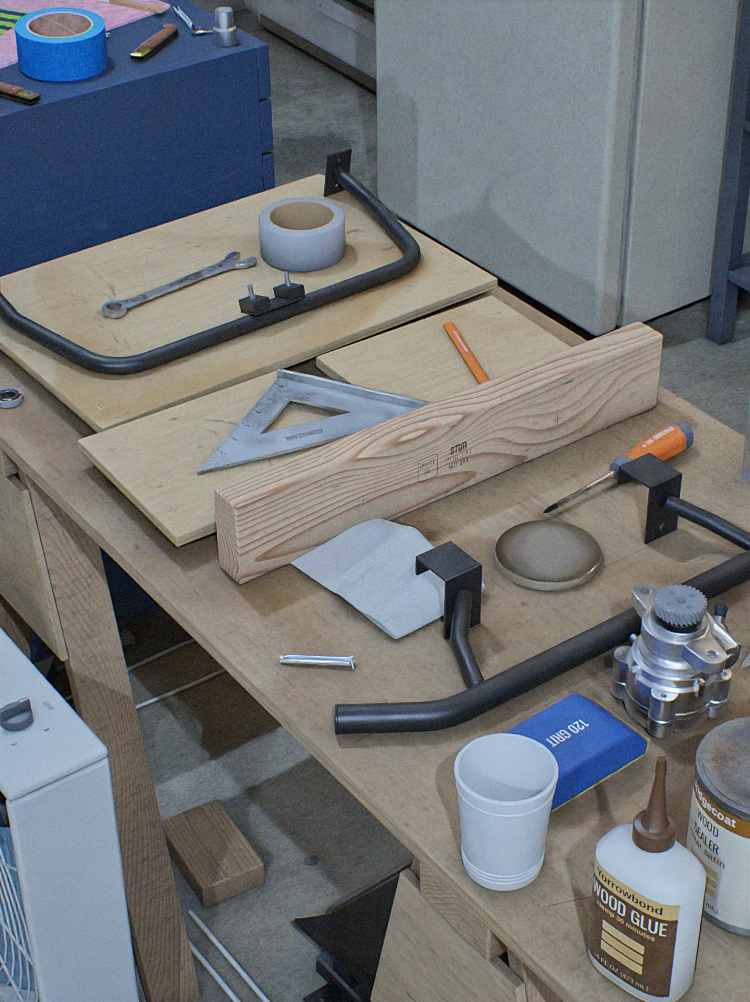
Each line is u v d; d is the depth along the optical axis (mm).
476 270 2172
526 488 1860
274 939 2361
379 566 1724
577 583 1726
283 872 2456
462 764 1403
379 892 2356
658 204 3385
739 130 3319
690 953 1310
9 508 2014
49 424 1966
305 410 1925
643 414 1971
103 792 1888
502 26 3365
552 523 1793
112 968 2024
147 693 2752
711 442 1925
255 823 2530
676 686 1534
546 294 3536
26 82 2286
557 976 1351
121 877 1964
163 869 2202
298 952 2344
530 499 1844
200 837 2457
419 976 1554
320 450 1757
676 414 1970
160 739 2669
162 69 2316
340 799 2566
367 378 1976
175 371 1992
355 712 1553
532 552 1756
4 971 2235
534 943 1377
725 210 3420
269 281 2154
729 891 1363
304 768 2617
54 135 2260
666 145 3324
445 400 1828
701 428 1947
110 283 2154
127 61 2339
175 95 2336
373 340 2041
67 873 1912
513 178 3495
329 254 2171
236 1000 2270
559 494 1851
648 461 1780
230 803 2562
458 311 2092
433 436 1795
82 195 2323
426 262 2189
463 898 1429
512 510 1829
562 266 3464
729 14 3263
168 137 2359
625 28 3129
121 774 2133
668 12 3171
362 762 1538
